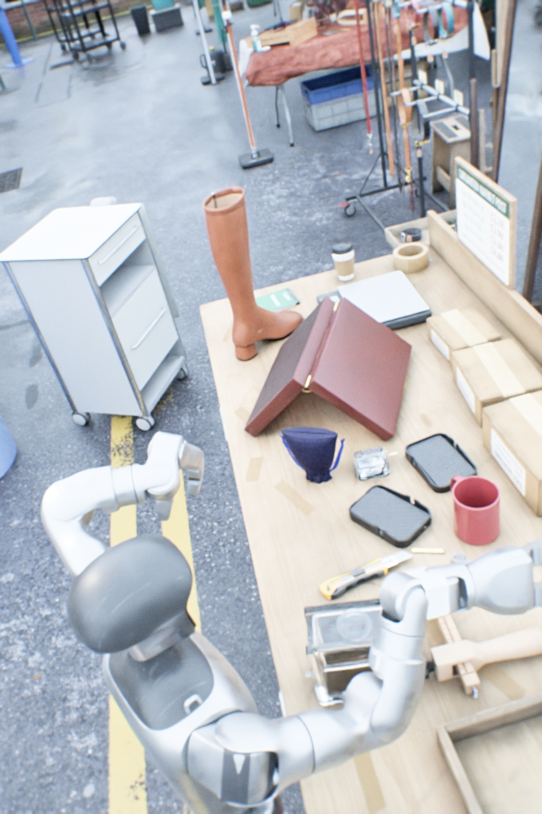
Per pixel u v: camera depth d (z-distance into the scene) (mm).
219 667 860
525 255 2639
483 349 1566
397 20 3194
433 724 1020
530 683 1038
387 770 983
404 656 838
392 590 855
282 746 767
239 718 793
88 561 974
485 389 1458
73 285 2683
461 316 1721
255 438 1607
